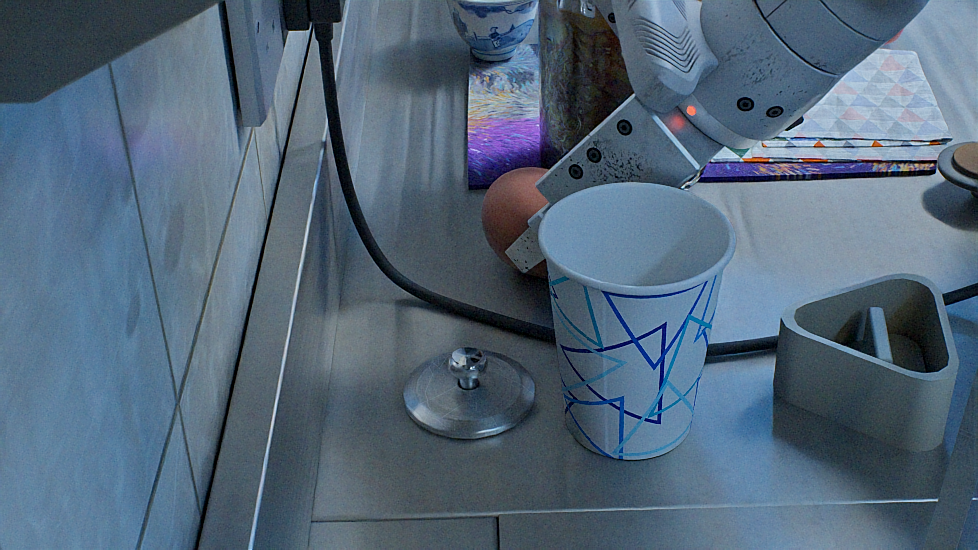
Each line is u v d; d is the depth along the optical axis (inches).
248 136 24.22
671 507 24.71
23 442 12.28
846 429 26.32
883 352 25.87
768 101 25.09
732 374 27.80
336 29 32.91
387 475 25.58
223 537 18.91
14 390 12.09
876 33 23.94
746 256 31.35
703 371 27.91
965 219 32.40
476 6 38.01
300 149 28.03
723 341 28.72
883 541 23.86
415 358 28.51
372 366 28.33
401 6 43.72
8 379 11.95
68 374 13.63
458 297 30.30
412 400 27.01
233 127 22.82
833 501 24.72
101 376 14.77
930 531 21.73
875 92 37.23
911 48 40.19
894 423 25.62
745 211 32.96
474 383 27.07
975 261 30.94
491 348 28.73
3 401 11.81
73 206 13.95
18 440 12.15
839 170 34.16
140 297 16.49
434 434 26.51
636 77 24.25
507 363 27.84
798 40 24.17
